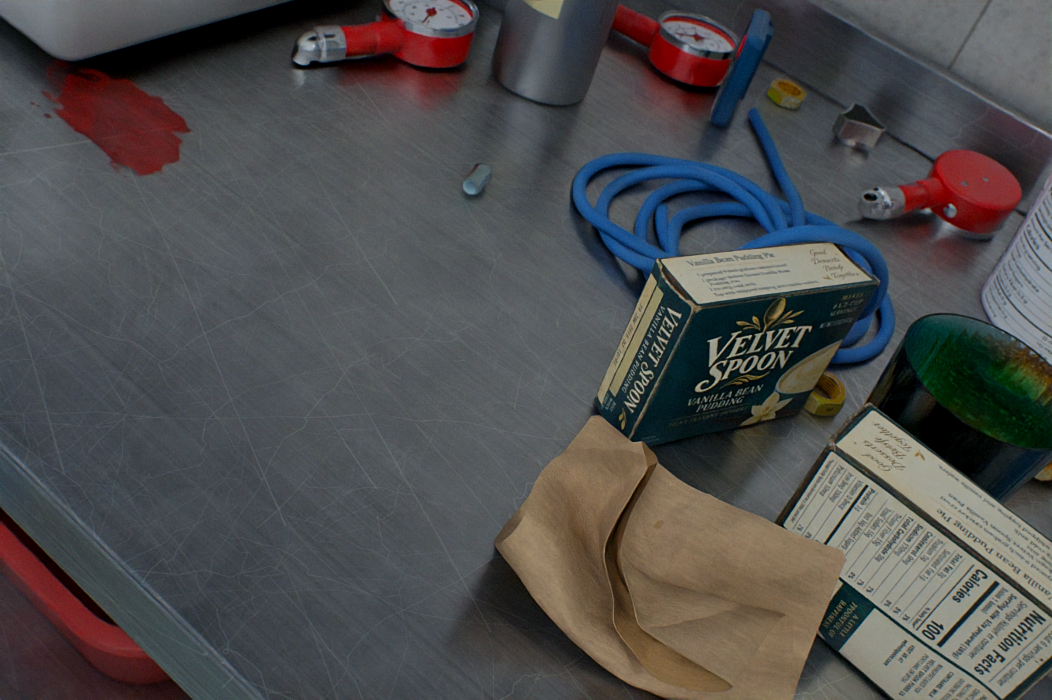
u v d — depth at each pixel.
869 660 0.433
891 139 0.805
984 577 0.384
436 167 0.618
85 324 0.463
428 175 0.610
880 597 0.416
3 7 0.579
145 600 0.388
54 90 0.573
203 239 0.522
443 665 0.393
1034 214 0.631
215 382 0.460
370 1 0.738
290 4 0.706
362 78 0.665
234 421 0.447
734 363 0.480
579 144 0.678
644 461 0.410
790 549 0.423
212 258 0.514
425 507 0.443
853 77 0.806
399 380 0.490
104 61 0.604
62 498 0.399
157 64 0.616
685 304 0.443
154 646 0.402
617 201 0.644
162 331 0.472
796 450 0.529
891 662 0.425
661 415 0.484
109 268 0.491
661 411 0.482
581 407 0.510
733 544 0.433
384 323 0.514
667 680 0.398
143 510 0.405
